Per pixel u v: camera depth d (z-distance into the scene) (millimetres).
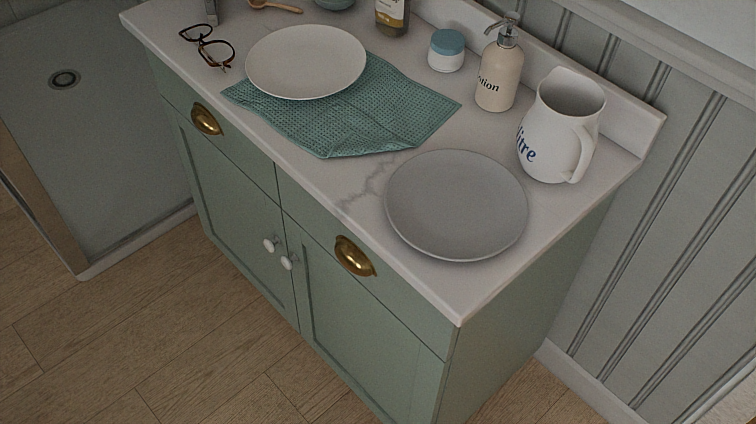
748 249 1075
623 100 1045
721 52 943
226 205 1573
